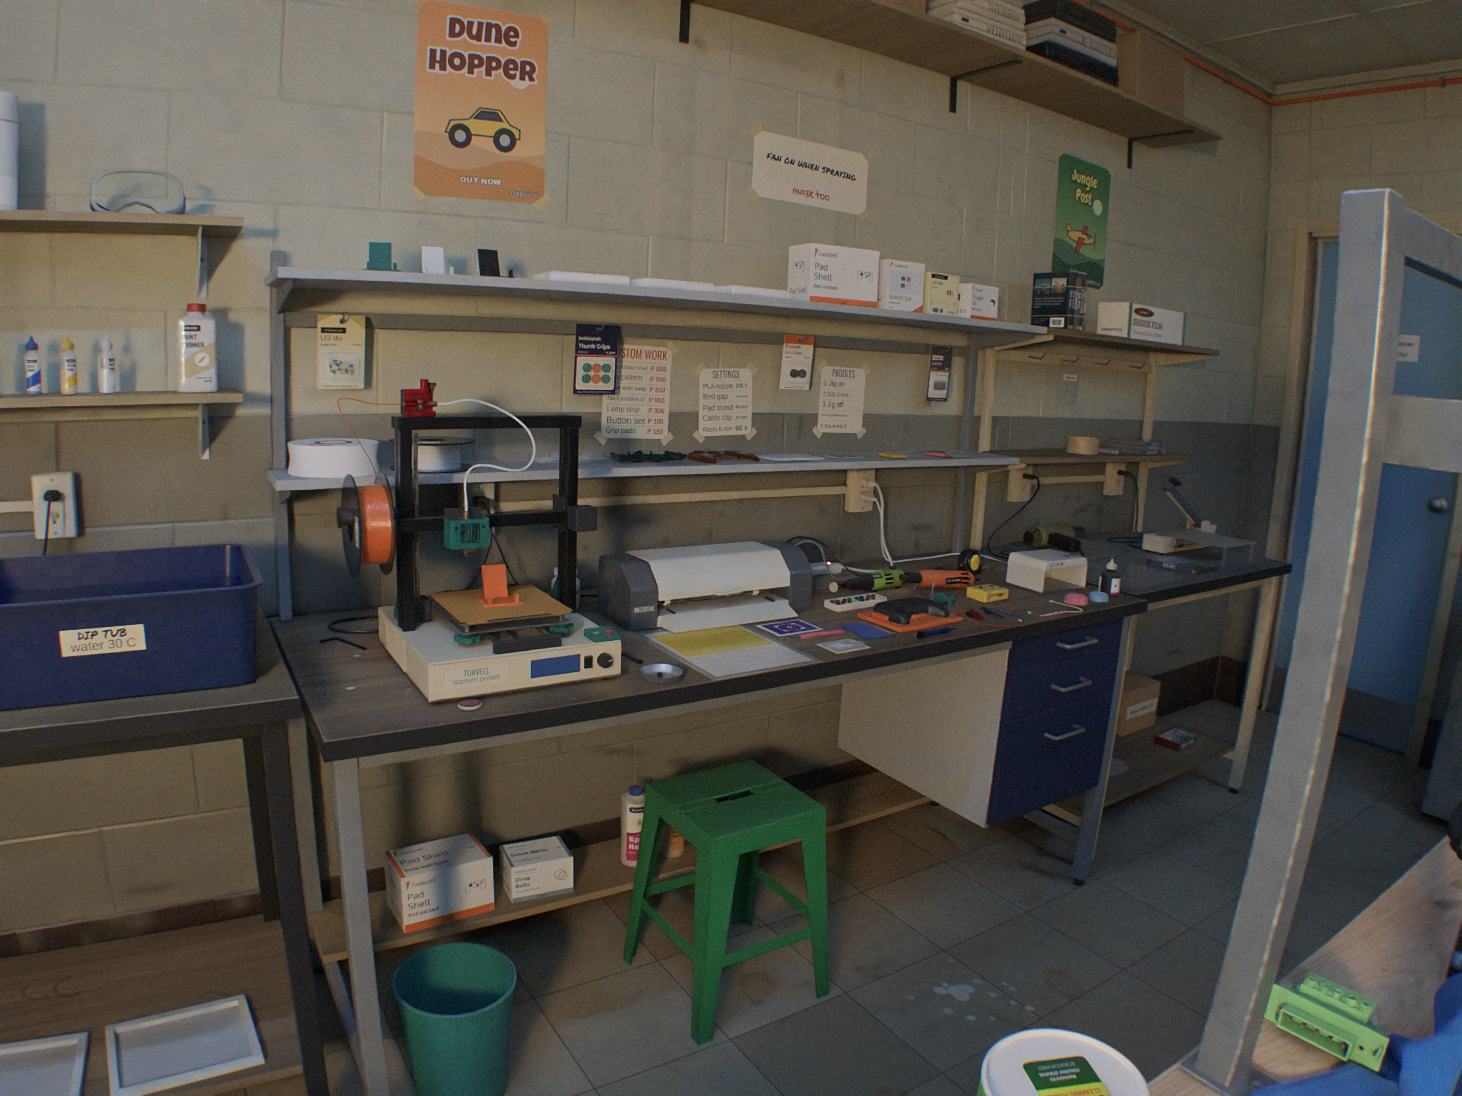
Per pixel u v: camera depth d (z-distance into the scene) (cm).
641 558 186.2
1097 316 291.4
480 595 157.5
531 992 187.4
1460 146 274.7
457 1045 146.2
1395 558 315.0
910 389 253.1
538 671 144.4
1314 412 340.0
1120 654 221.6
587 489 208.1
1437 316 294.8
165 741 118.4
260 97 158.8
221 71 154.1
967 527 274.4
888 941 210.2
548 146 189.3
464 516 146.5
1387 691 318.8
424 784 199.5
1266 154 336.2
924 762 223.7
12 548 149.8
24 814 156.8
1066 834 237.0
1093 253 285.3
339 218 170.5
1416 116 286.2
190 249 157.6
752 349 224.2
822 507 243.9
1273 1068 53.8
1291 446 346.2
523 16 180.9
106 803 164.8
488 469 178.8
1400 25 252.2
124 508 159.3
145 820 169.3
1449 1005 51.3
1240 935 51.7
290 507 175.4
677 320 212.4
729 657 166.0
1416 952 64.9
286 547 172.9
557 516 157.8
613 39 192.0
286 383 171.0
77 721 109.1
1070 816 246.3
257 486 171.4
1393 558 315.6
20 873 157.6
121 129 147.4
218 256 160.4
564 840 220.5
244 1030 146.2
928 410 257.9
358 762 128.4
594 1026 177.9
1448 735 251.5
